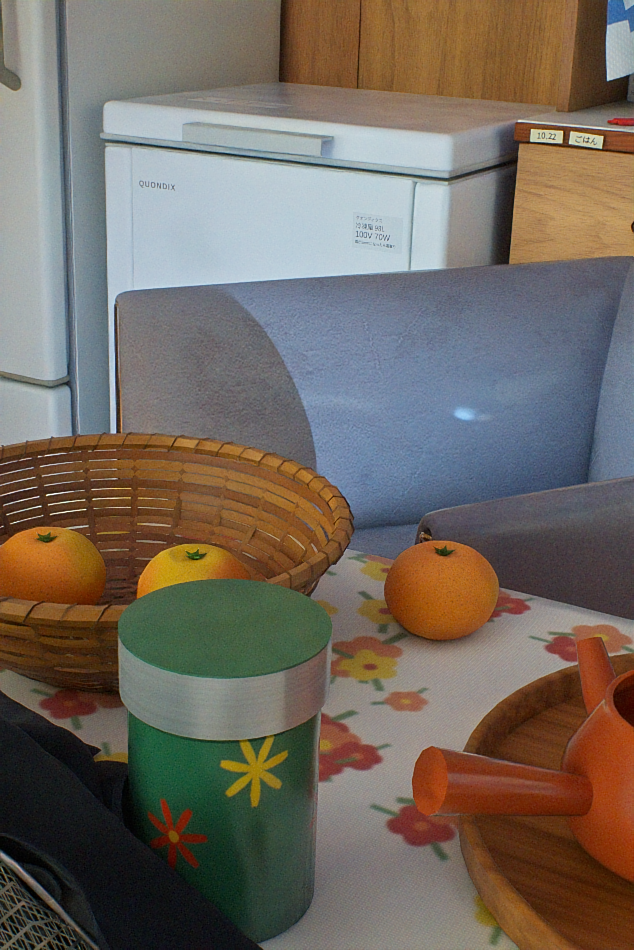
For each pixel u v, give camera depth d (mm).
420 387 1500
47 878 470
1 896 476
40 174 2017
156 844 525
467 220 1859
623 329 1604
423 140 1781
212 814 510
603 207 1847
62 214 2071
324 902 562
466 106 2107
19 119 2004
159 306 1446
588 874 572
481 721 655
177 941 513
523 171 1887
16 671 701
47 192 2030
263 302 1481
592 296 1628
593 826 547
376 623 797
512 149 1948
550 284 1618
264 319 1471
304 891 547
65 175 2073
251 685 490
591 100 2053
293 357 1469
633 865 538
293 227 1916
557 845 590
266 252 1950
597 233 1861
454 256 1845
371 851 595
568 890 562
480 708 709
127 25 2111
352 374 1482
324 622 528
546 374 1556
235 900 525
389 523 1543
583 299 1619
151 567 746
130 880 513
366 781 643
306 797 530
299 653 504
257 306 1476
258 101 2071
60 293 2101
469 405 1516
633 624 805
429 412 1502
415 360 1504
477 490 1544
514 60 2318
